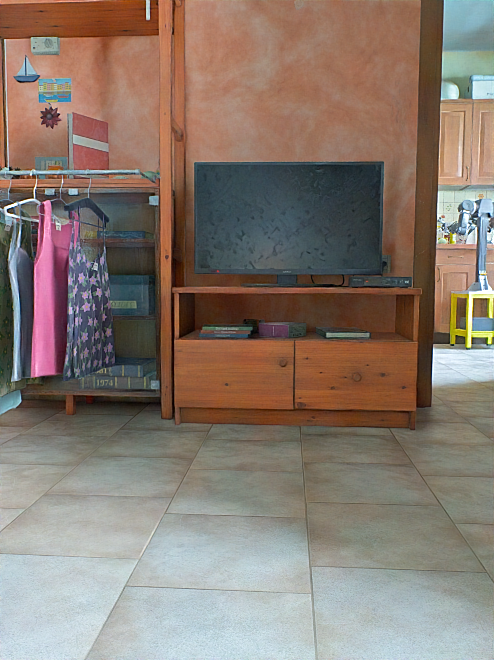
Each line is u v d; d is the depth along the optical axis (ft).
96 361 6.839
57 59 8.370
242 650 2.826
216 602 3.250
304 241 7.532
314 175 7.457
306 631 2.983
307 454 6.070
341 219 7.488
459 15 15.855
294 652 2.812
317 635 2.952
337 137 8.187
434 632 2.980
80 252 6.218
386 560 3.752
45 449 6.197
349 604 3.238
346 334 7.153
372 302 8.342
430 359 8.350
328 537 4.090
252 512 4.531
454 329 16.593
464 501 4.781
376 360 6.976
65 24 7.852
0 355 6.456
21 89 8.442
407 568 3.650
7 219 7.006
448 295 16.935
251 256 7.578
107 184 7.374
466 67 18.226
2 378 6.481
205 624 3.040
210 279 8.477
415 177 8.158
